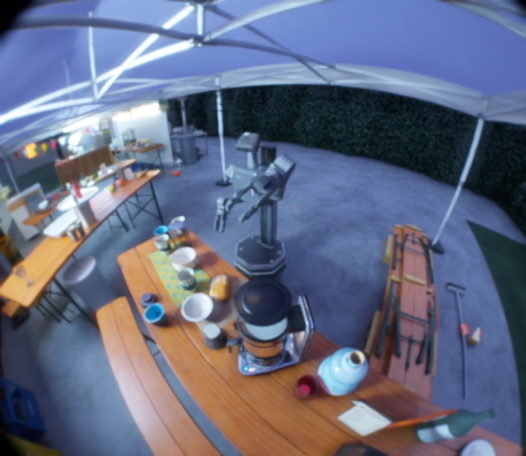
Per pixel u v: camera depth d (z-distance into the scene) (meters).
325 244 2.384
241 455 0.747
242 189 0.638
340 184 3.989
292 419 0.461
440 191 4.250
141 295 0.815
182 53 1.915
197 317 0.745
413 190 4.074
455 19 0.519
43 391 0.686
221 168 4.705
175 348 0.634
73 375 0.906
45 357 0.916
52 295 1.458
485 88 1.037
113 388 0.941
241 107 7.033
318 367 0.603
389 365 1.012
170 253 1.060
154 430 0.540
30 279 0.755
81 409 0.727
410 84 1.565
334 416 0.460
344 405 0.487
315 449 0.379
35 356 0.876
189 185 3.849
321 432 0.422
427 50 1.023
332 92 5.198
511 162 3.153
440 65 1.139
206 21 1.246
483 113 1.218
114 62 1.854
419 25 0.792
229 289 0.883
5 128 1.461
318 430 0.428
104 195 1.779
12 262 1.464
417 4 0.612
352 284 1.877
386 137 5.463
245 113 7.152
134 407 0.602
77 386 0.851
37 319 1.170
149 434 0.519
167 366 1.176
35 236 2.334
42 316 1.218
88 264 1.162
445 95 1.439
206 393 0.515
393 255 1.966
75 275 1.056
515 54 0.372
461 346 1.189
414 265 1.746
